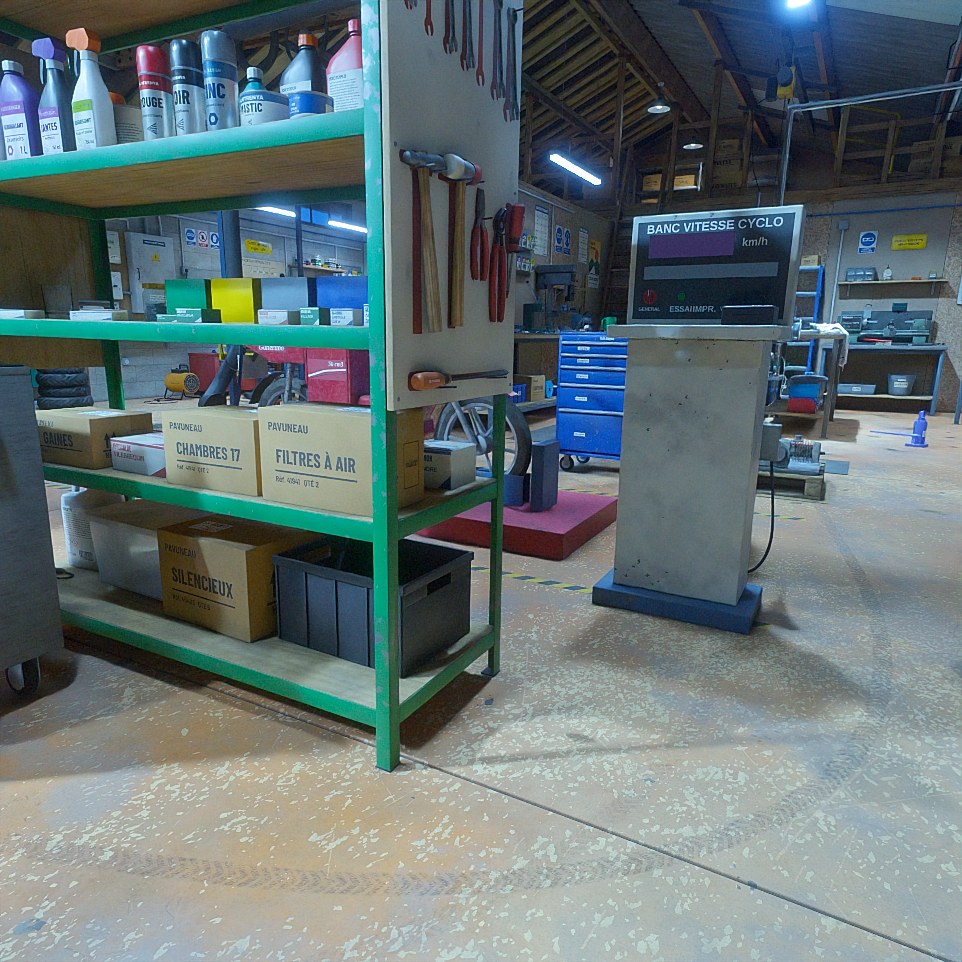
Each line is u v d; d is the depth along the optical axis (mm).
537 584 2513
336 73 1441
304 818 1304
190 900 1122
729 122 8994
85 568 2219
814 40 7368
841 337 5985
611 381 4255
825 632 2157
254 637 1728
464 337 1461
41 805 1339
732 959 1034
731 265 2137
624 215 9730
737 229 2112
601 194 10038
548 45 9488
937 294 8248
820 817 1336
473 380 1517
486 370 1565
